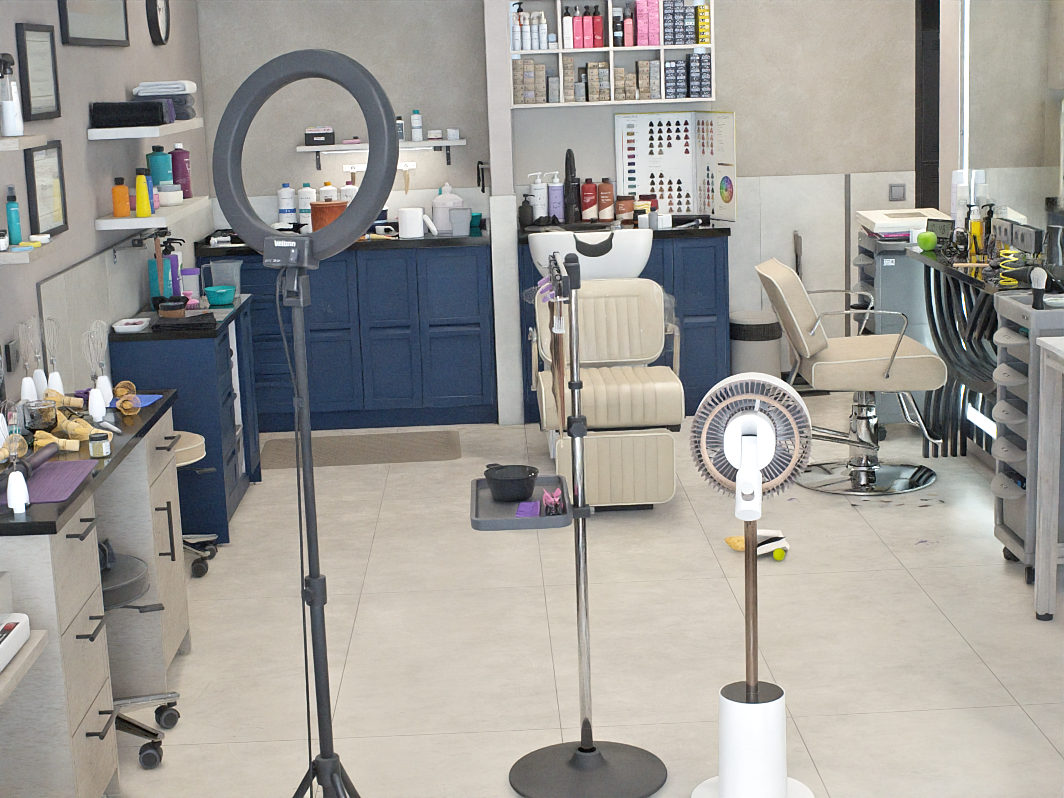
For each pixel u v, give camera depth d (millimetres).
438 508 6468
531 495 3895
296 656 4890
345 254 7736
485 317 7813
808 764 4012
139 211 5825
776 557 5625
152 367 5914
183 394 5937
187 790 3993
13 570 3444
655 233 7708
